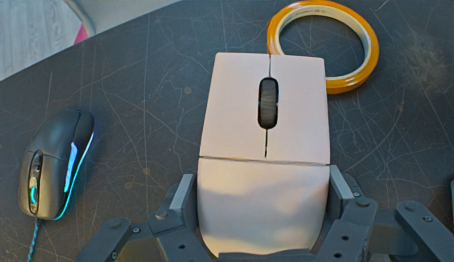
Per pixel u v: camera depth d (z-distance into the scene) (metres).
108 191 0.218
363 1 0.283
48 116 0.247
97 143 0.234
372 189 0.210
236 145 0.142
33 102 0.254
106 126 0.240
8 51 1.263
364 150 0.222
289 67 0.151
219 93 0.151
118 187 0.219
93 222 0.210
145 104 0.246
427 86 0.241
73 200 0.217
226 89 0.150
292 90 0.146
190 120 0.239
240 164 0.140
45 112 0.249
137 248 0.122
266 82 0.147
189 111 0.242
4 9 1.390
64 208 0.211
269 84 0.145
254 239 0.144
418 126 0.227
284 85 0.147
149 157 0.228
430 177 0.210
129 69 0.261
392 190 0.208
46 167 0.201
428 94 0.238
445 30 0.266
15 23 1.336
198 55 0.263
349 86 0.235
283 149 0.139
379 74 0.248
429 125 0.227
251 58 0.154
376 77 0.247
